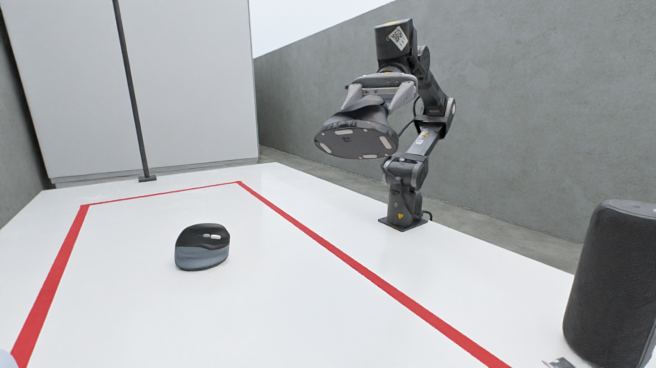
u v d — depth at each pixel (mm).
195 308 390
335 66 4417
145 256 526
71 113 1386
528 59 2278
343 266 493
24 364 306
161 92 1572
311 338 340
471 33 2619
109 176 1533
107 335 344
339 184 3827
